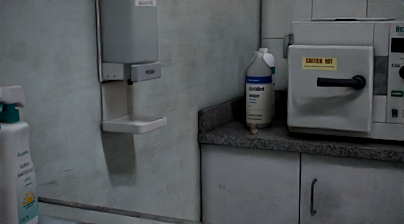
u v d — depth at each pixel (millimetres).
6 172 948
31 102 1168
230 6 2018
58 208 1263
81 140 1320
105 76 1356
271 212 1799
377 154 1621
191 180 1832
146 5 1346
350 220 1698
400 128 1653
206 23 1857
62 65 1245
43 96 1198
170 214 1722
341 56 1648
